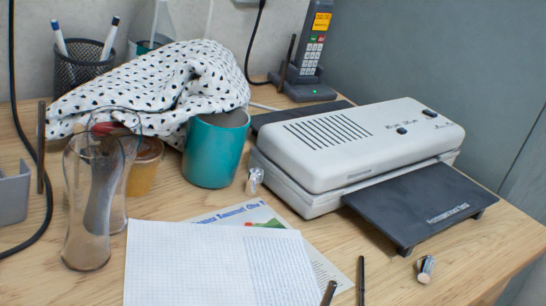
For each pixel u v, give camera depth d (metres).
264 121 0.841
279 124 0.733
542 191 1.077
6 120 0.726
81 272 0.537
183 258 0.586
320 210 0.697
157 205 0.653
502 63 0.883
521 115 0.876
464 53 0.928
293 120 0.756
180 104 0.694
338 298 0.595
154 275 0.555
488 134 0.923
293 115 0.886
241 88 0.732
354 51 1.098
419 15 0.977
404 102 0.918
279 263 0.617
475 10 0.899
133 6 0.824
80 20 0.780
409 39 1.001
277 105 0.980
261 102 0.974
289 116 0.879
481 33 0.899
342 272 0.634
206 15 0.923
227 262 0.597
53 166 0.668
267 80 1.066
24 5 0.715
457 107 0.956
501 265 0.727
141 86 0.691
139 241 0.591
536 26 0.832
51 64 0.787
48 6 0.738
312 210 0.684
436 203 0.755
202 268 0.581
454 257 0.716
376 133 0.785
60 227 0.582
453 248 0.733
